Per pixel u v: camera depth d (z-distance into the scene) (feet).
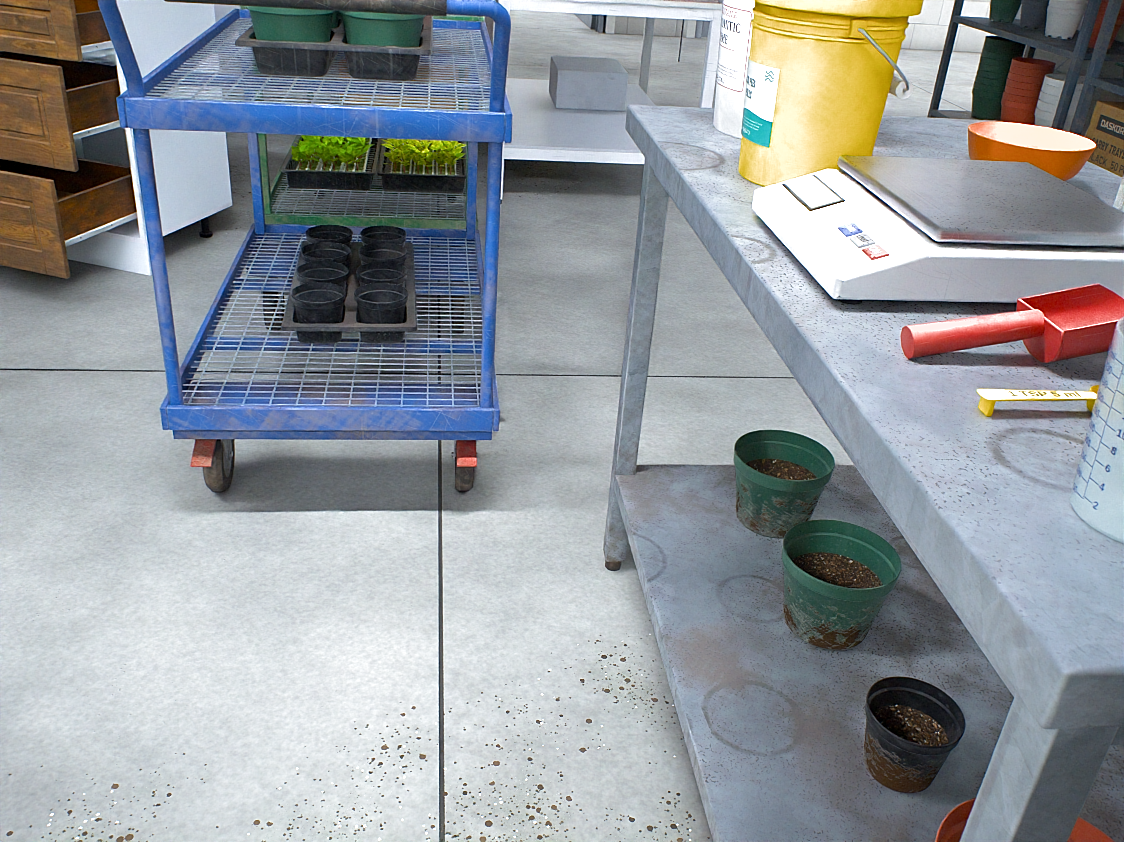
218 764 4.799
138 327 9.011
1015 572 1.775
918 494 2.028
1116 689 1.586
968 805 3.367
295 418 6.126
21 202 8.825
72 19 8.490
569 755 4.984
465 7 4.831
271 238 9.076
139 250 9.986
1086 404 2.368
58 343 8.630
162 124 5.228
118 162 11.383
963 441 2.189
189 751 4.856
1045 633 1.633
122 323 9.064
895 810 3.916
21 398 7.759
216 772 4.757
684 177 3.962
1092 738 1.765
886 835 3.810
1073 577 1.773
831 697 4.439
